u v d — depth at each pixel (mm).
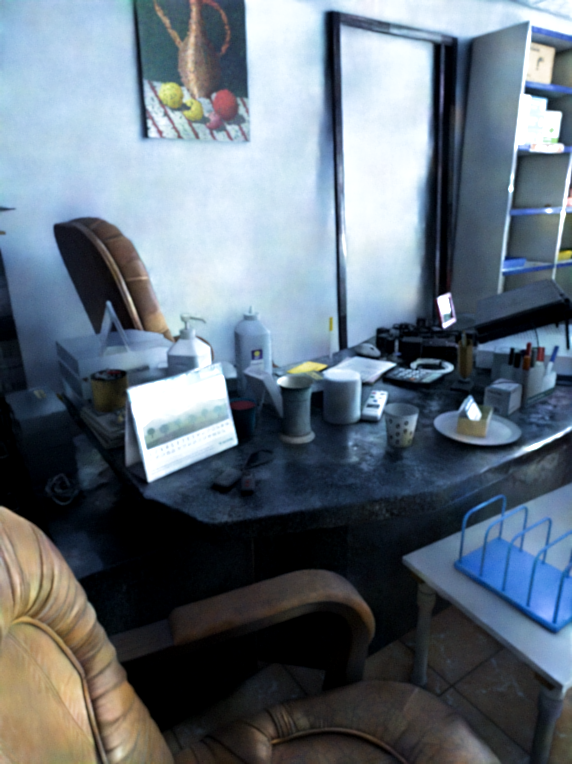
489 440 1150
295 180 2692
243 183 2537
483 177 3192
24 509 2122
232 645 1313
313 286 2935
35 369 2233
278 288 2809
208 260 2542
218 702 1376
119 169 2208
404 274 3307
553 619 1053
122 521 1208
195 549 1169
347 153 2825
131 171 2237
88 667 652
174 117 2256
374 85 2806
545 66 3034
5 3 1853
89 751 584
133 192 2264
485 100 3084
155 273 2413
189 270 2501
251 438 1196
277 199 2663
